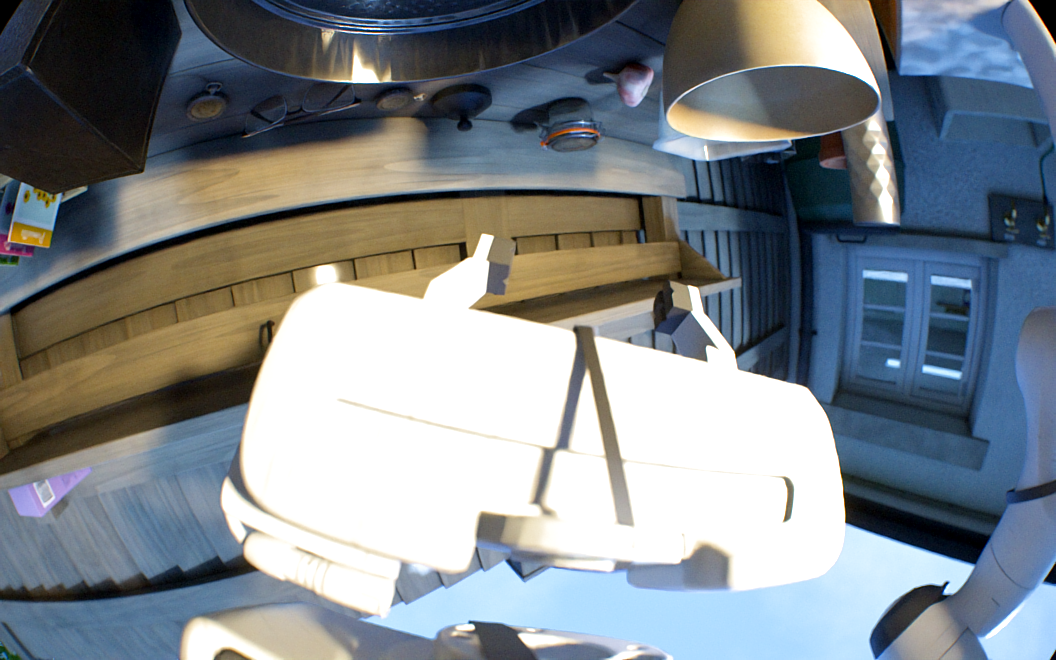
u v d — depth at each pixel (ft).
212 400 0.888
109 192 0.671
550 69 1.103
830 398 4.732
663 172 2.283
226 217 1.015
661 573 0.300
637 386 0.334
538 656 0.274
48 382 0.557
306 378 0.283
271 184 1.093
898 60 0.576
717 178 3.462
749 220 3.817
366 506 0.237
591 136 1.426
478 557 2.399
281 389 0.272
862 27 0.467
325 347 0.302
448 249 1.978
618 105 1.482
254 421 0.252
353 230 1.593
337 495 0.237
